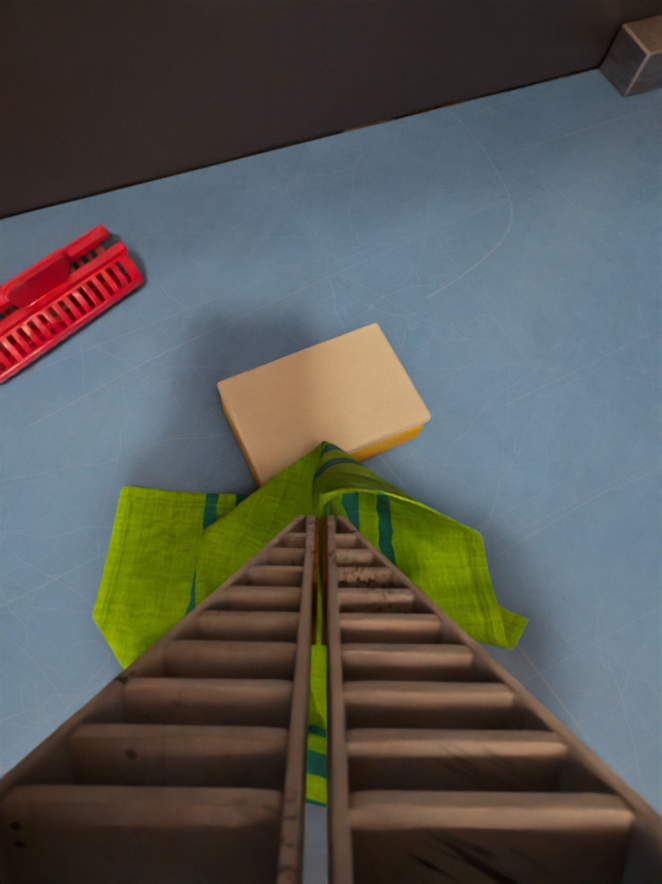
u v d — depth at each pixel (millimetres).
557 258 390
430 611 102
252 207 389
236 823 60
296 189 397
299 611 108
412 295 371
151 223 378
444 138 425
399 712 80
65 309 346
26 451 314
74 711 269
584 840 61
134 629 278
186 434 324
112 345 342
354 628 98
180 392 334
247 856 62
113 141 356
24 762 64
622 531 321
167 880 62
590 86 458
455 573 295
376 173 408
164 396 332
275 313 358
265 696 79
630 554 316
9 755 261
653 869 58
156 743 70
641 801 60
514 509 321
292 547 137
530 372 355
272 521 283
